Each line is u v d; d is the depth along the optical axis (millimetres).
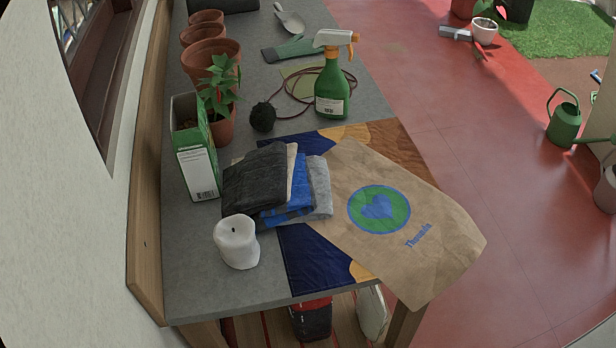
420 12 3188
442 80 2513
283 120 1012
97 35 796
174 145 724
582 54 2885
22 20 311
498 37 2946
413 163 906
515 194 1882
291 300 708
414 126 2214
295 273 729
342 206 828
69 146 456
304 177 839
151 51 1020
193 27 1147
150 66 968
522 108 2335
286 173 811
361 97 1070
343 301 1310
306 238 779
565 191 1886
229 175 874
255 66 1180
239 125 1002
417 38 2878
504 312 1478
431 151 2084
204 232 791
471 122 2239
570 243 1674
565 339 1360
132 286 571
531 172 1978
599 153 2013
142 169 745
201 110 771
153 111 931
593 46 2975
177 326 731
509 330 1423
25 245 302
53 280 345
